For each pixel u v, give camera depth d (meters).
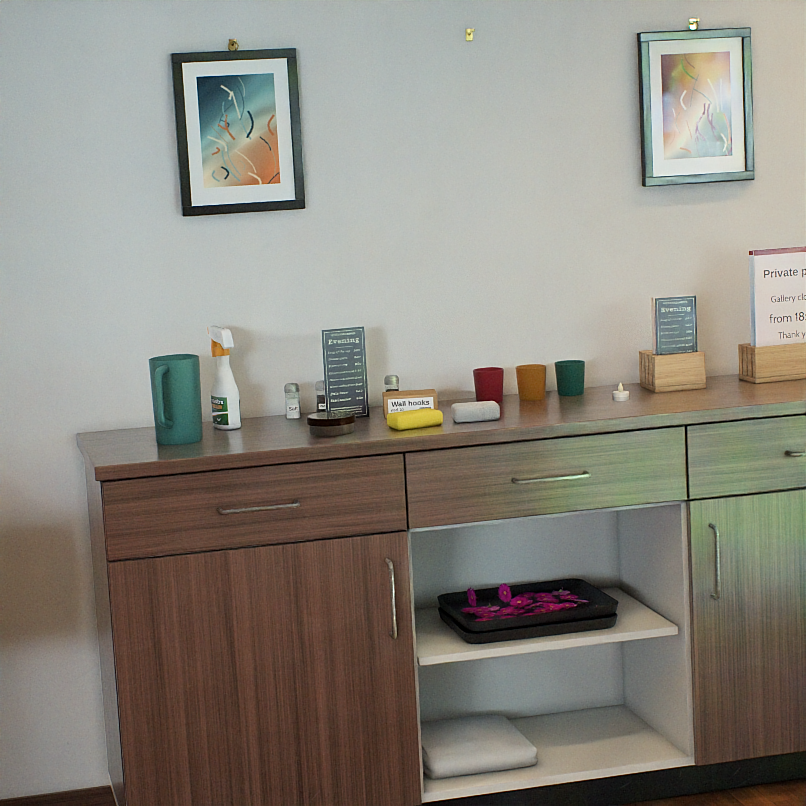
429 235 4.466
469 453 4.075
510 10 4.442
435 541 4.544
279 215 4.374
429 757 4.271
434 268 4.479
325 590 4.037
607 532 4.647
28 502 4.322
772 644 4.308
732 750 4.319
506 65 4.457
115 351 4.324
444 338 4.508
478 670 4.614
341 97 4.373
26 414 4.294
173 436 4.081
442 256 4.480
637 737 4.468
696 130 4.575
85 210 4.267
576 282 4.569
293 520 4.000
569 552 4.630
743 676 4.301
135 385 4.345
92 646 4.401
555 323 4.570
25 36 4.186
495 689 4.631
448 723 4.465
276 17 4.313
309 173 4.378
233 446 4.030
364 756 4.107
